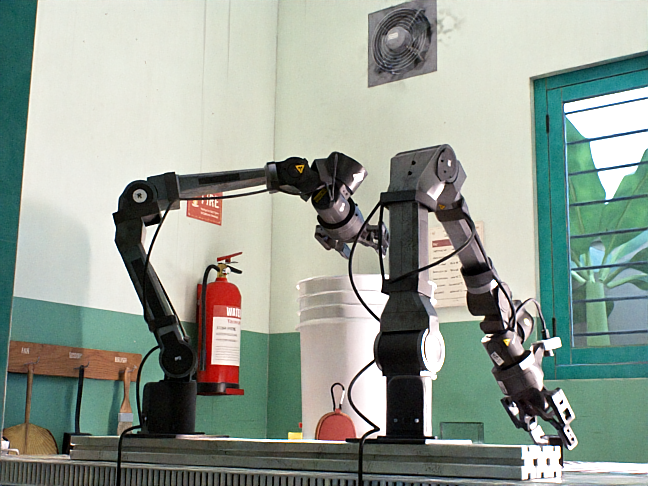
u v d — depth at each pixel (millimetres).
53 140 2896
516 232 3060
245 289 3539
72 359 2841
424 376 1301
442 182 1382
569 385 2866
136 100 3193
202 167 3421
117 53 3146
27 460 1631
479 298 1534
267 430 3544
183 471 1417
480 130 3207
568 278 2961
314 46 3729
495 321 1536
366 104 3522
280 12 3874
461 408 3073
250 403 3494
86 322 2924
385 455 1265
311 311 1954
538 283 3009
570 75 3071
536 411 1549
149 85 3250
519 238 3050
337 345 1897
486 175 3163
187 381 1562
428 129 3336
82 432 2866
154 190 1611
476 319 3095
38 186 2833
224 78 3570
